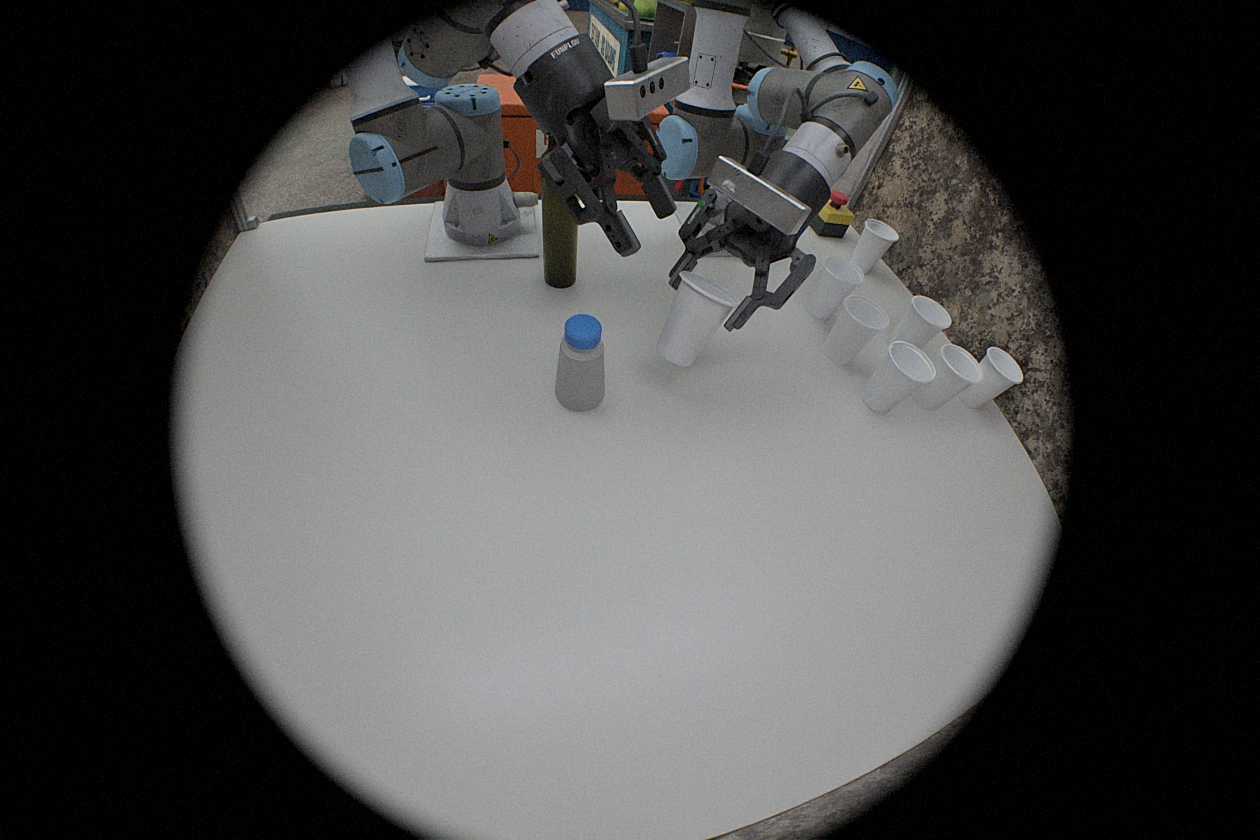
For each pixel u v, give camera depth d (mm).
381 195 449
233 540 334
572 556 377
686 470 445
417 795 255
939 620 380
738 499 433
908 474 481
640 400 491
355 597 329
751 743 306
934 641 367
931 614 383
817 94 345
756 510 428
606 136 304
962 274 615
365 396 444
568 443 445
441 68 311
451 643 322
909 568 410
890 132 689
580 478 423
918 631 372
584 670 325
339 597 327
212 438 386
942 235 639
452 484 401
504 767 277
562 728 298
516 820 257
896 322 662
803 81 355
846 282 554
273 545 340
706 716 315
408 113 405
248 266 548
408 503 384
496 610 342
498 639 329
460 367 485
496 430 442
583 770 283
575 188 296
